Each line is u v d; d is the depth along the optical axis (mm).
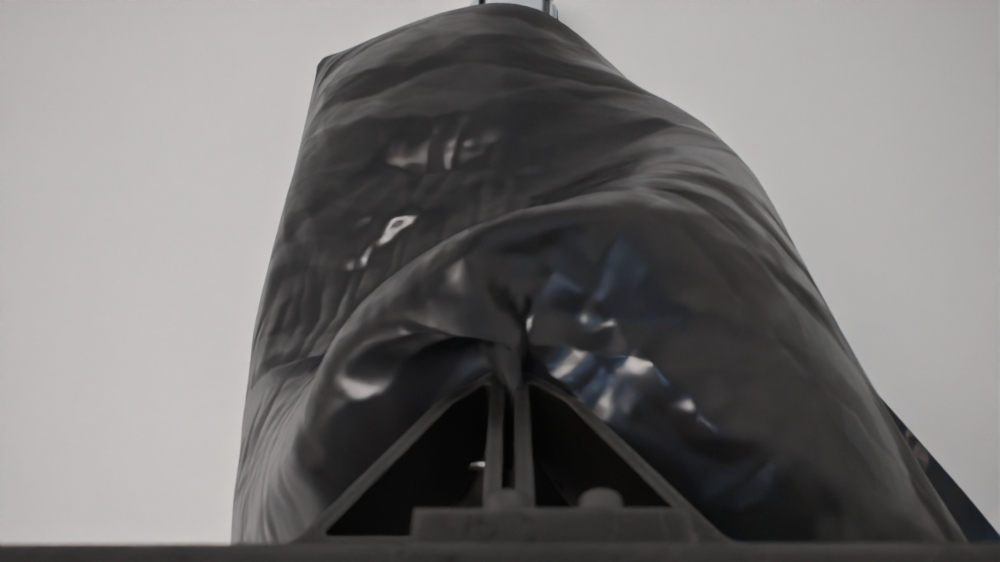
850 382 126
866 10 291
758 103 274
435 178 199
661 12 288
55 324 237
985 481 225
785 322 122
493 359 113
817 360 123
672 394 117
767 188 260
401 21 284
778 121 271
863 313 244
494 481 79
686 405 117
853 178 263
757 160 265
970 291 248
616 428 118
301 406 125
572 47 226
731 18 288
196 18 282
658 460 118
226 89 271
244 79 273
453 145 201
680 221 121
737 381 117
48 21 280
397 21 284
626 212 119
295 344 194
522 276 118
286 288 209
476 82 208
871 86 277
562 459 111
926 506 123
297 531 125
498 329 110
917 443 227
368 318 111
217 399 229
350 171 209
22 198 253
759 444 116
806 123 271
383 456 95
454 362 117
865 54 283
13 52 275
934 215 258
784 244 142
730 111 272
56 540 213
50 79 271
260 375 196
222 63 275
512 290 116
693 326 119
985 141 270
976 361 239
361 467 116
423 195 199
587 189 161
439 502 111
